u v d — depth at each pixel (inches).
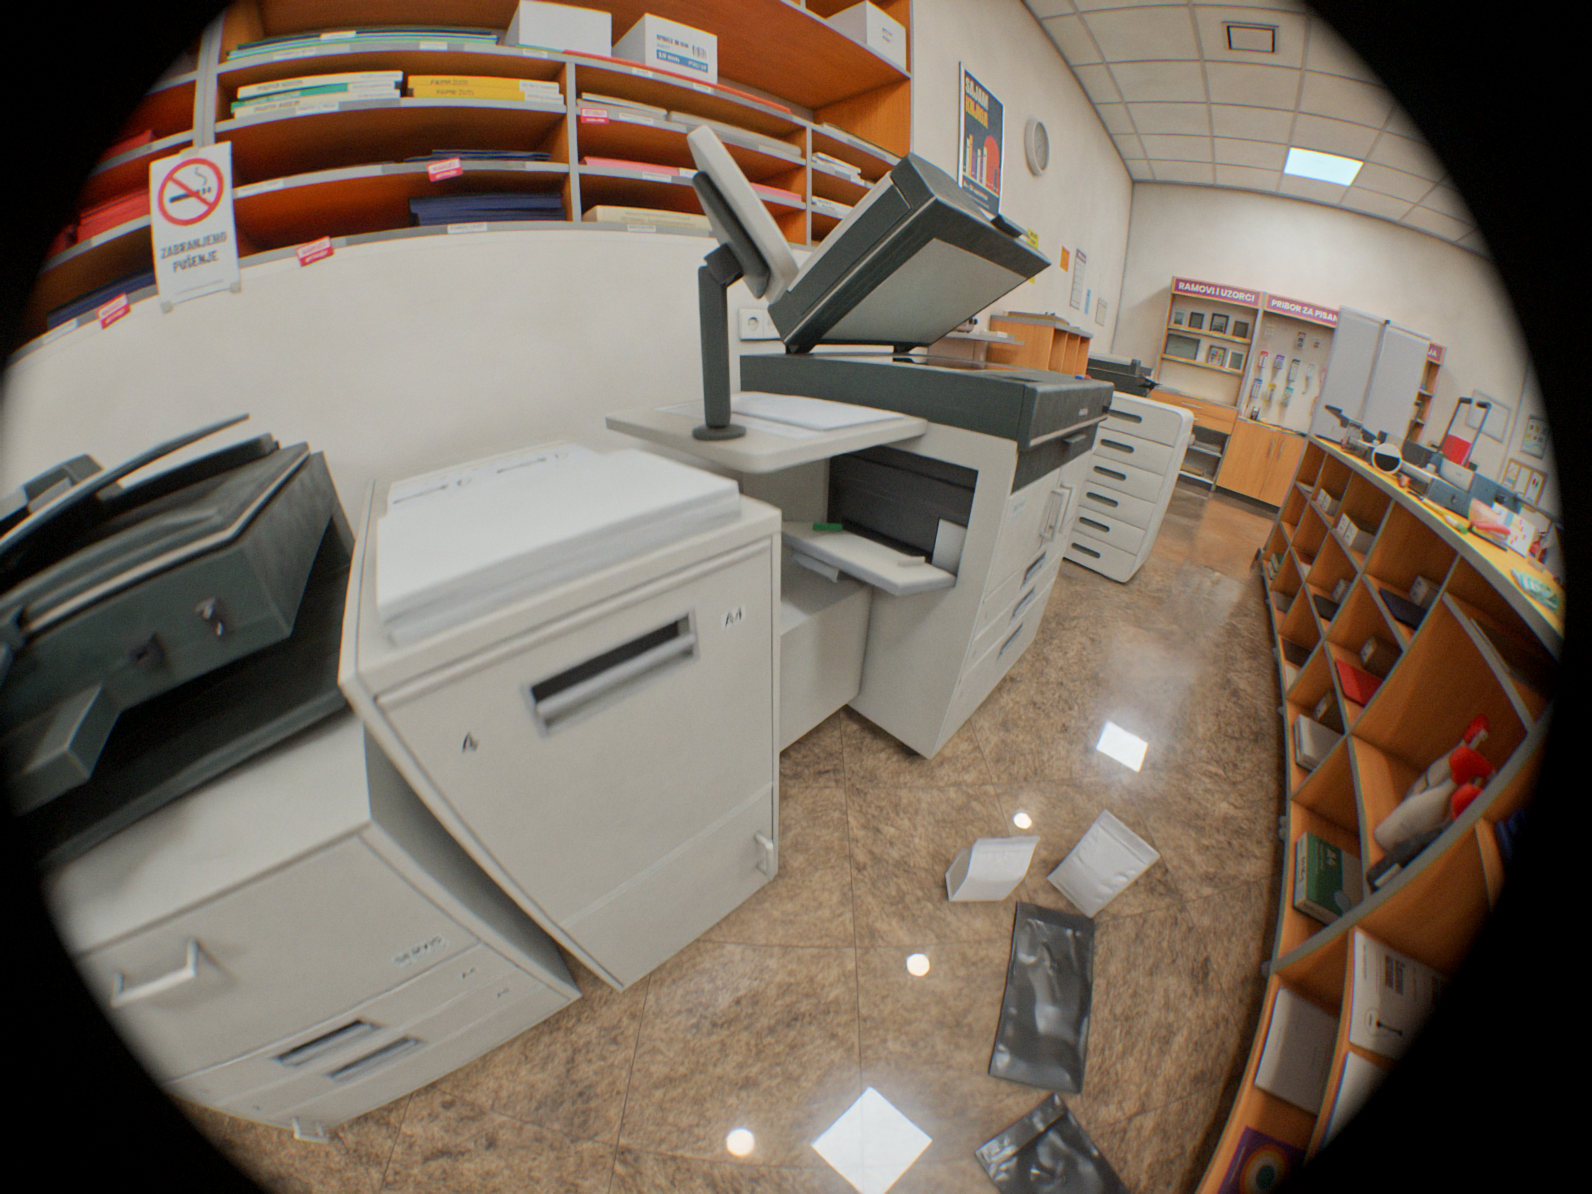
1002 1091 19.41
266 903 9.01
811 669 38.77
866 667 45.11
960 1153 16.34
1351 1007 9.58
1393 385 48.47
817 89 48.11
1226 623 64.37
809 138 39.27
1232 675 52.85
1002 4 44.93
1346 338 53.64
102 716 6.01
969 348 77.51
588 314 34.46
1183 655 57.88
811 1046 23.63
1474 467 58.62
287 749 13.08
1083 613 68.85
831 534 37.76
